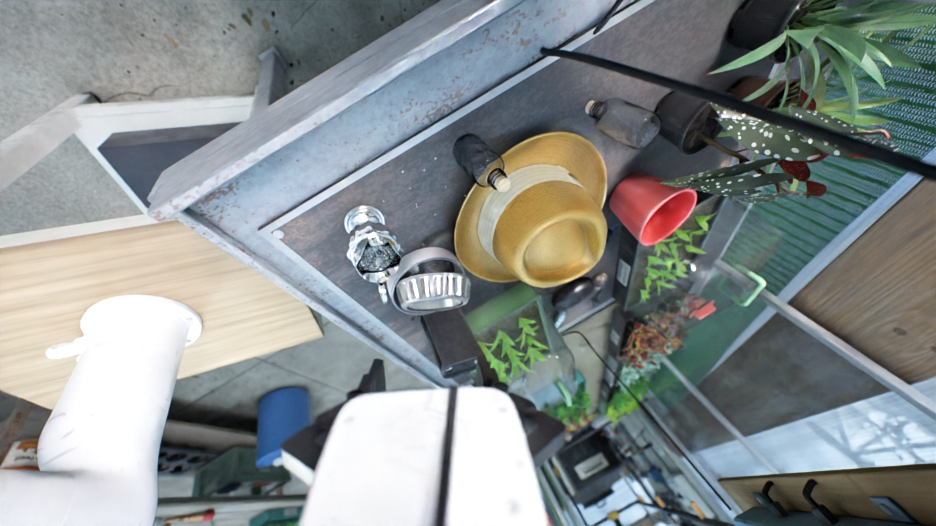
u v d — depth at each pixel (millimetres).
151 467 328
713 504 1887
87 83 723
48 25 648
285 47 814
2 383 426
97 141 694
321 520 106
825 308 673
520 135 387
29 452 1140
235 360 569
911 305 537
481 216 441
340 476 123
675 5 349
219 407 1727
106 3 657
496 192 416
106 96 749
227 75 807
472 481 119
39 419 1122
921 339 549
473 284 565
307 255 387
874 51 316
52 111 635
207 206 311
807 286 683
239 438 1727
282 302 519
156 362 387
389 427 148
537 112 374
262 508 1603
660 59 391
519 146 381
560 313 762
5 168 489
